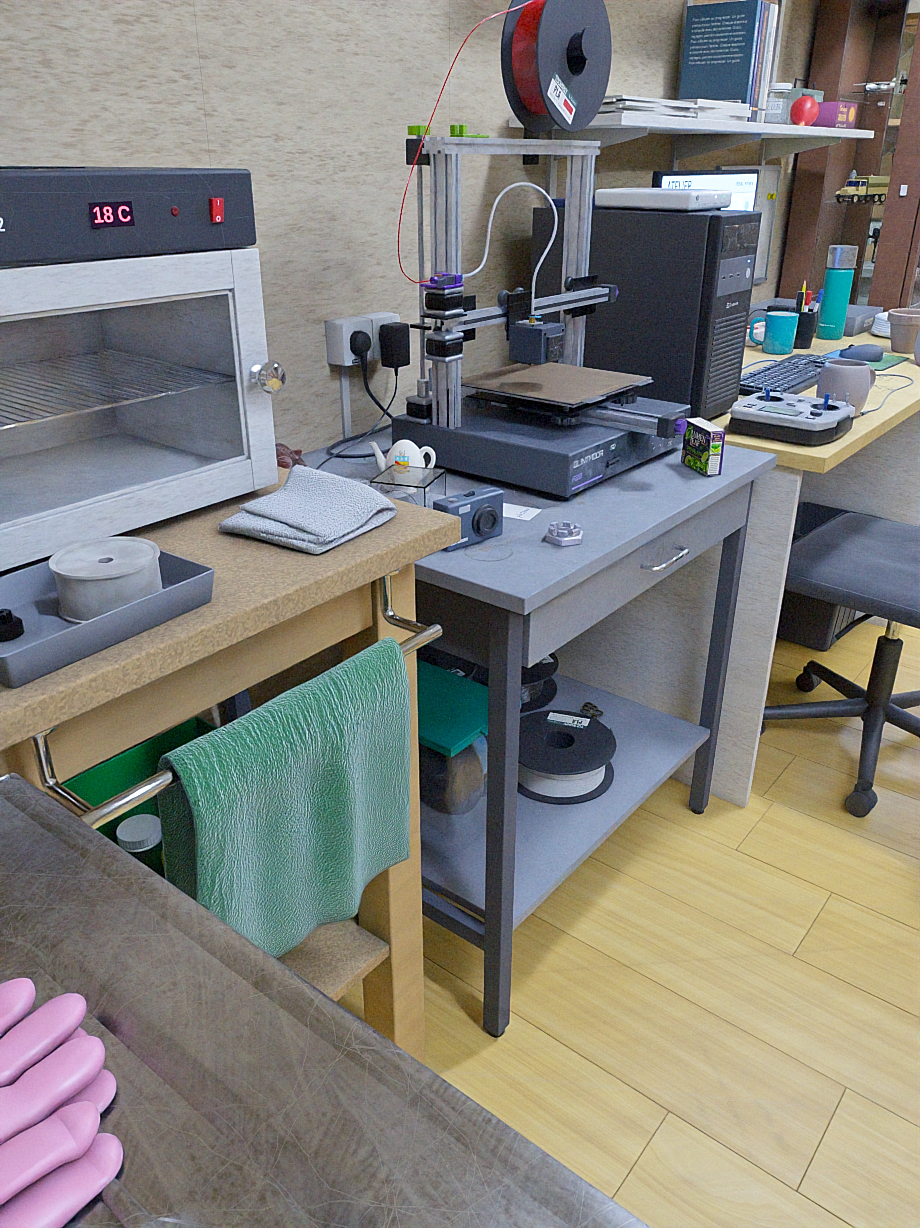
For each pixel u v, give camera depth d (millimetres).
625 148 2122
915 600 1748
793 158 2849
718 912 1660
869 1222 1177
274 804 777
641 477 1470
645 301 1711
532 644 1151
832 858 1789
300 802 808
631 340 1754
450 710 1456
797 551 1951
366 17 1460
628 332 1752
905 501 2517
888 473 2520
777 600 1723
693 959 1562
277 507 949
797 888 1715
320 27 1399
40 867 470
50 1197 319
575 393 1428
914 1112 1313
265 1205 325
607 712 1866
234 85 1314
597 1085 1350
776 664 2474
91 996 402
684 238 1627
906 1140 1275
